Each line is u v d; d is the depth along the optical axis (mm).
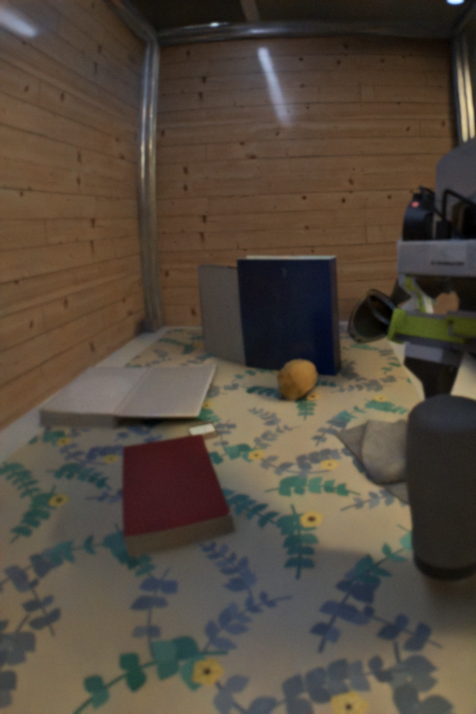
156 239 1058
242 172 1093
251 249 1095
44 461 361
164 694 124
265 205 1099
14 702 87
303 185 1111
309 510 343
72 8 639
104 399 518
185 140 1075
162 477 349
